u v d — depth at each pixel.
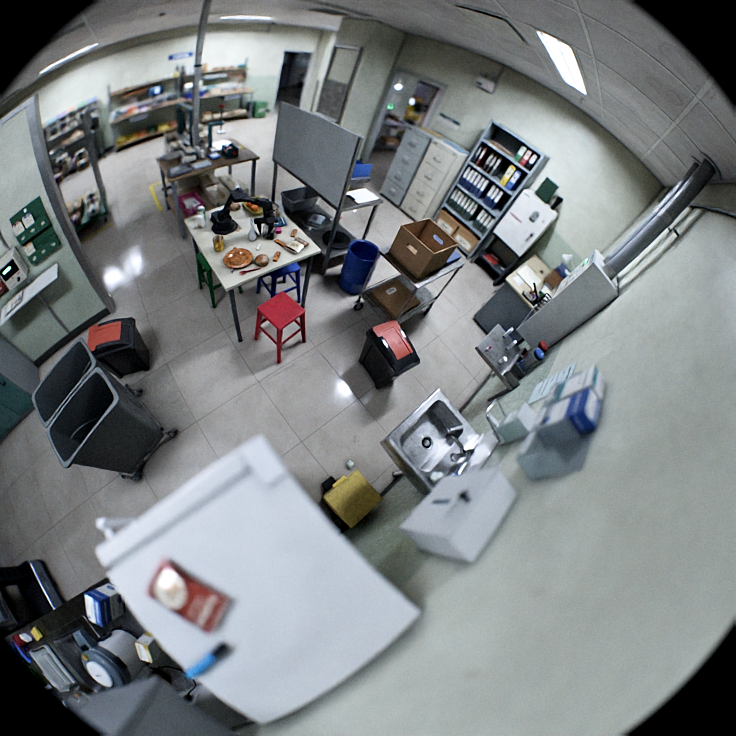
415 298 2.592
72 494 1.128
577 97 1.258
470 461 1.236
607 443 0.519
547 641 0.212
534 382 1.432
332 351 2.404
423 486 1.253
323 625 0.411
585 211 2.360
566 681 0.113
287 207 2.742
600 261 1.297
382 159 4.950
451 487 0.851
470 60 1.977
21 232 0.607
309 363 2.287
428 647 0.371
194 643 0.297
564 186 2.388
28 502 0.835
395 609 0.464
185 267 2.341
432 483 1.244
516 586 0.390
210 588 0.384
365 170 1.833
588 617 0.196
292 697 0.283
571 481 0.541
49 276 0.999
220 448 1.765
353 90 2.914
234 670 0.290
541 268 3.064
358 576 0.488
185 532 0.424
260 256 1.641
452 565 0.625
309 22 2.497
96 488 1.257
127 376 1.721
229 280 1.561
